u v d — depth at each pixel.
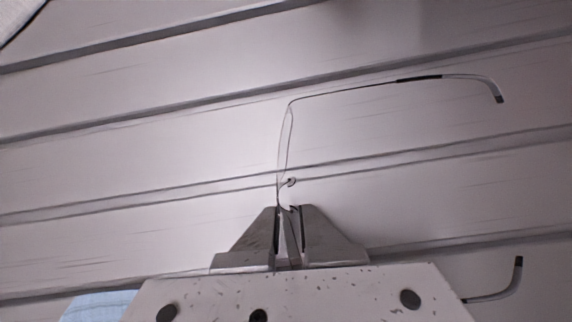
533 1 0.140
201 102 0.164
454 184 0.140
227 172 0.155
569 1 0.138
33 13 0.173
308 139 0.150
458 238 0.150
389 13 0.148
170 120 0.161
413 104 0.145
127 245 0.160
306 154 0.150
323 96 0.151
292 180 0.136
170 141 0.160
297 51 0.153
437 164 0.142
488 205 0.138
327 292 0.074
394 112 0.146
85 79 0.169
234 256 0.098
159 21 0.164
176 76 0.161
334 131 0.149
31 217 0.182
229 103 0.169
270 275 0.081
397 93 0.146
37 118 0.171
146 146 0.162
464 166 0.140
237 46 0.158
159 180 0.160
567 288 0.132
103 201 0.176
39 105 0.172
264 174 0.165
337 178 0.148
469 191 0.139
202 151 0.157
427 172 0.142
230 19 0.167
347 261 0.092
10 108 0.174
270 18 0.156
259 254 0.098
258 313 0.068
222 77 0.158
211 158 0.157
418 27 0.146
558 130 0.147
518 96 0.139
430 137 0.143
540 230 0.146
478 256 0.138
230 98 0.165
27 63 0.180
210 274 0.092
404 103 0.145
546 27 0.139
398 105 0.146
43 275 0.166
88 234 0.164
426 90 0.144
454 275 0.139
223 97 0.161
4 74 0.190
